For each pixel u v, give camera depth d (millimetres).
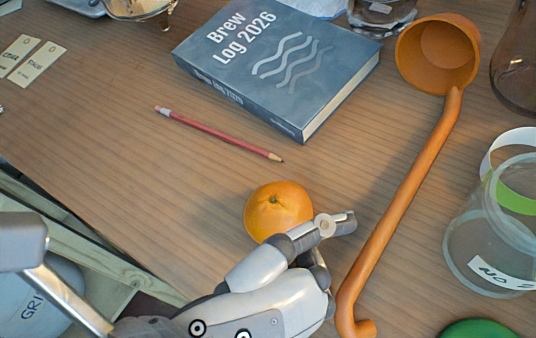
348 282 263
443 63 376
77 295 141
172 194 369
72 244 648
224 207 351
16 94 493
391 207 294
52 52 522
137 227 357
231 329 165
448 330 256
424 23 350
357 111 378
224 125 401
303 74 381
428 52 380
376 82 393
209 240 337
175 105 430
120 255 827
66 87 481
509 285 233
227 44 426
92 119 443
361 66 373
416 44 375
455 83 357
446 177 326
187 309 171
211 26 448
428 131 352
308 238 204
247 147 373
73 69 497
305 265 203
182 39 487
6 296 652
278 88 378
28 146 440
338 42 395
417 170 309
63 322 816
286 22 426
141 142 411
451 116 339
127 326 148
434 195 319
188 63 425
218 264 324
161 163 391
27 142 443
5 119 472
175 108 427
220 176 369
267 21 433
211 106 419
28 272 129
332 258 308
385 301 284
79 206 382
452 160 333
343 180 342
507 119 343
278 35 418
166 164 389
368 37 428
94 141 424
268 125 390
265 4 450
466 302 274
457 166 329
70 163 414
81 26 545
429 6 435
